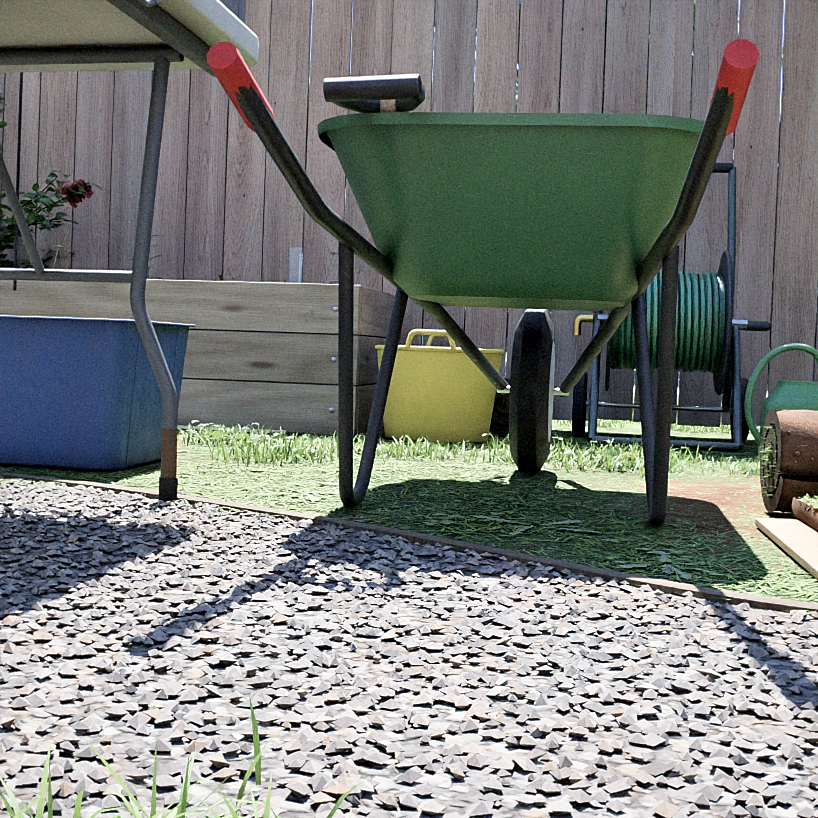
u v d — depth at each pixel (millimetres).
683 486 2211
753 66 1064
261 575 1212
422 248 1670
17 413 2079
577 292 1681
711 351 3200
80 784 610
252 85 1196
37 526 1460
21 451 2088
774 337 3639
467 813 606
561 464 2486
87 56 1708
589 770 664
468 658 919
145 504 1711
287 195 3885
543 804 619
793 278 3621
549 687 846
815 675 900
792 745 712
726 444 3069
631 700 809
